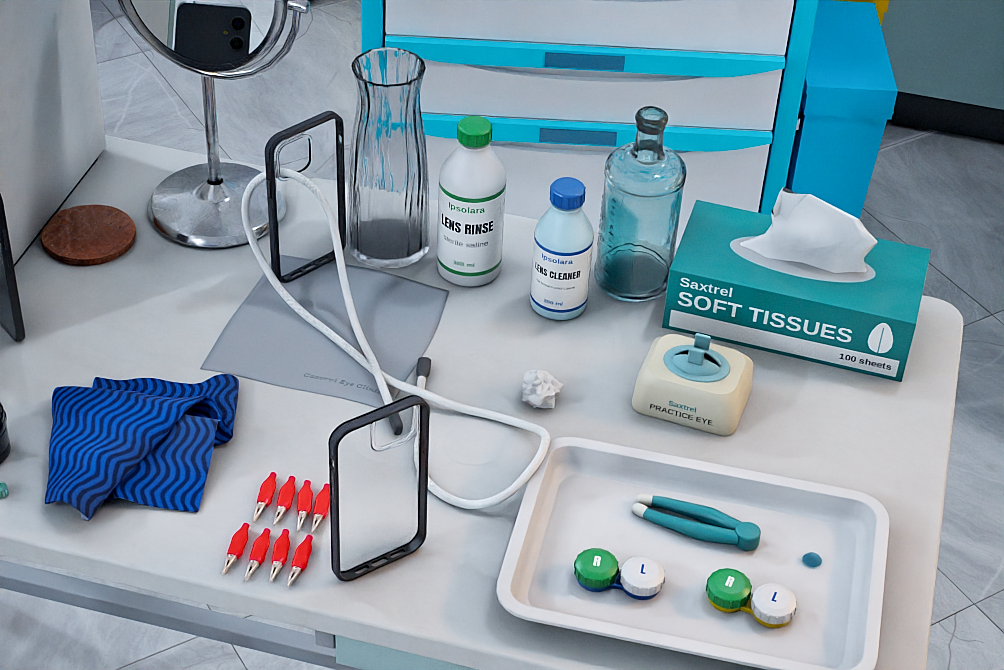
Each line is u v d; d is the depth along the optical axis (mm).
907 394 1628
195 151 3179
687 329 1676
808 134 2598
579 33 2471
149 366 1610
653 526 1483
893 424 1597
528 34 2474
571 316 1681
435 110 2558
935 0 3113
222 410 1551
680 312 1666
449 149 2601
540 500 1485
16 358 1610
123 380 1587
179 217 1754
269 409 1575
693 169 2613
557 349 1653
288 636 2144
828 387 1631
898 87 3237
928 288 2978
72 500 1446
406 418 1574
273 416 1568
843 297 1619
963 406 2759
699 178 2624
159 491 1485
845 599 1432
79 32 1740
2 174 1642
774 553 1466
